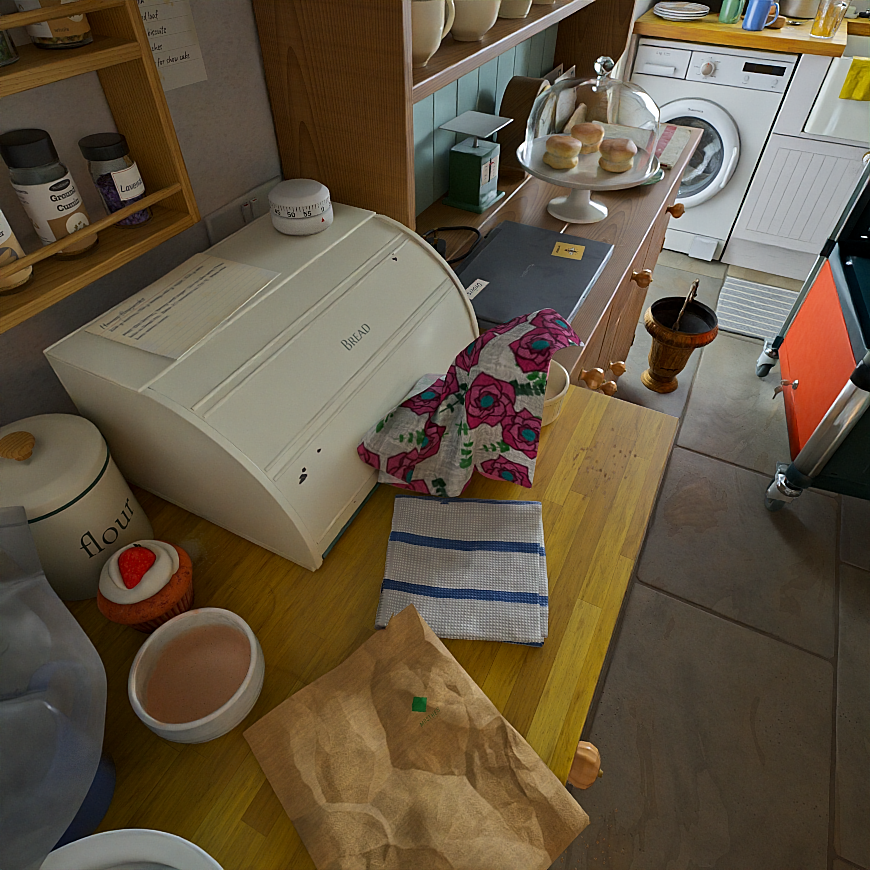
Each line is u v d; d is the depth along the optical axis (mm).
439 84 712
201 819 399
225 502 516
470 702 447
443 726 437
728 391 2110
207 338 501
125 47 483
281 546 523
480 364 517
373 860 382
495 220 1154
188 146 655
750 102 2303
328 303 567
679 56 2309
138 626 468
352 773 413
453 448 580
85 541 470
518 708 453
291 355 519
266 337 519
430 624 491
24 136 472
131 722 443
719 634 1456
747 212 2533
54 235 510
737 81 2276
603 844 1146
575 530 572
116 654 480
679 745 1275
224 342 505
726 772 1238
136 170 553
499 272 966
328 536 525
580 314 925
